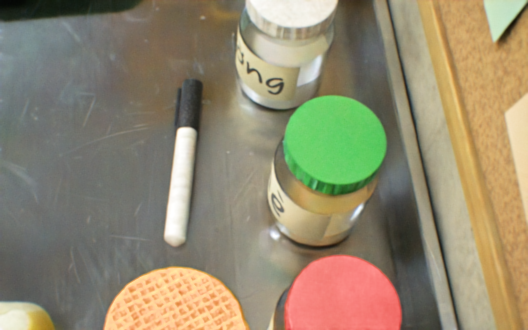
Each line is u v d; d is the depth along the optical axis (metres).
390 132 0.527
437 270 0.456
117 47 0.578
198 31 0.592
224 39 0.590
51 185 0.516
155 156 0.534
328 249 0.510
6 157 0.523
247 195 0.525
